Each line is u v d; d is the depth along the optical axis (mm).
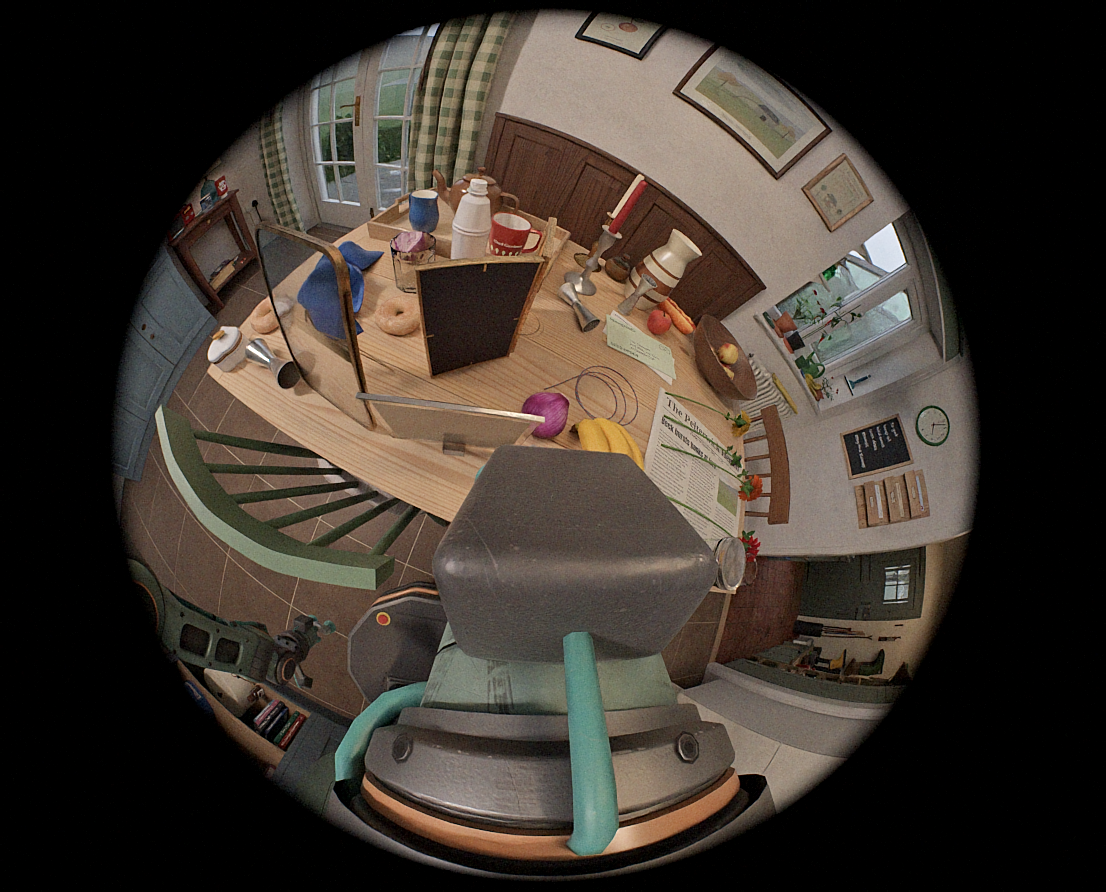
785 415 1196
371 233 330
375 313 291
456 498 288
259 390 206
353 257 280
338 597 653
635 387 467
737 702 668
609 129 418
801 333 943
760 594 1594
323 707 410
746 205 475
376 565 159
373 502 479
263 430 672
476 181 210
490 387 349
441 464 293
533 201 761
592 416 398
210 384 531
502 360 369
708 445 510
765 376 1062
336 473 443
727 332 599
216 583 363
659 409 467
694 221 623
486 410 196
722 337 615
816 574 1982
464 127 414
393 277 338
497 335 303
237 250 525
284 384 218
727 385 497
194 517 375
